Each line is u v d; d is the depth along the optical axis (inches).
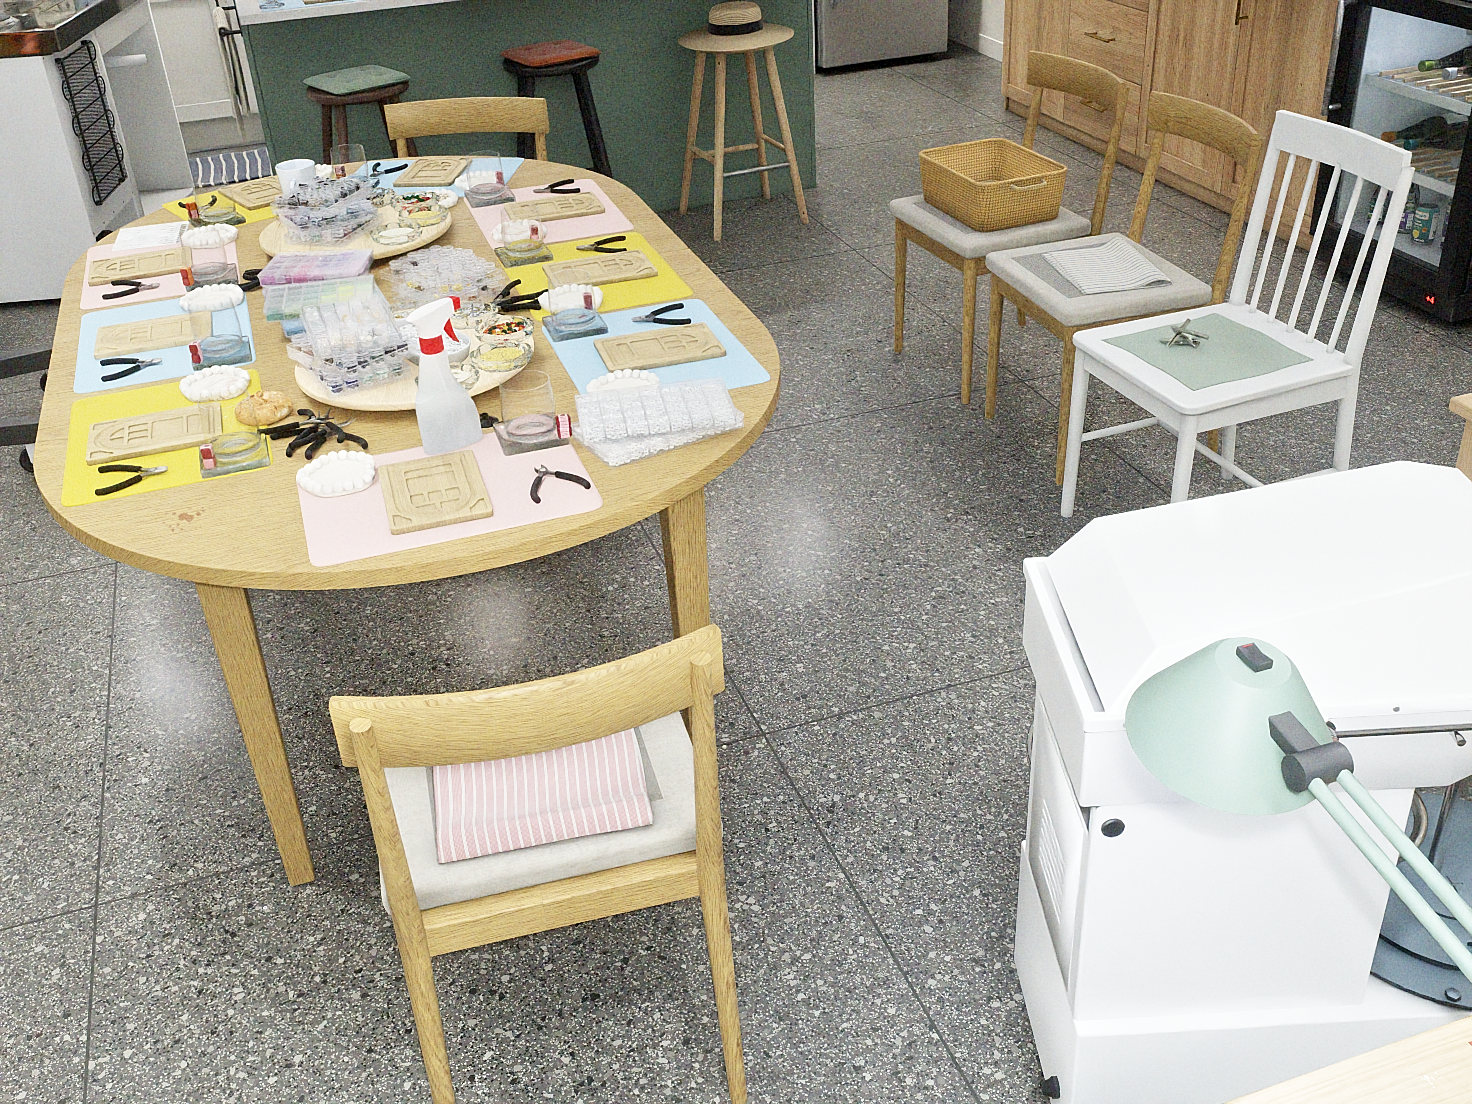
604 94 205.15
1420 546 59.90
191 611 127.09
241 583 75.32
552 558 131.59
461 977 89.14
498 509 78.90
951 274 187.69
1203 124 135.01
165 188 233.92
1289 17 180.92
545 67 187.14
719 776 104.19
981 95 264.76
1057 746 69.03
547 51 190.41
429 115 152.27
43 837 102.38
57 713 115.08
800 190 205.72
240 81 194.59
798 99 214.80
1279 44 183.69
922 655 115.63
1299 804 33.89
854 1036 83.70
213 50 250.97
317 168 137.08
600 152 194.80
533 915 72.07
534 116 150.89
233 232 121.16
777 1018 85.12
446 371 83.32
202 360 97.67
